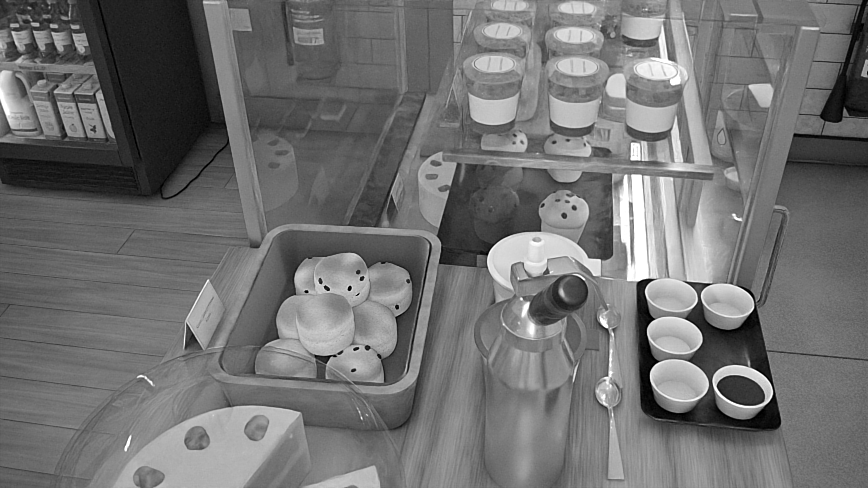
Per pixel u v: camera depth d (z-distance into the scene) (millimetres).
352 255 965
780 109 901
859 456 1944
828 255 2567
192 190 2946
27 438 2043
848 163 2986
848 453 1952
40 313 2425
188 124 3116
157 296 2477
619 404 893
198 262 2607
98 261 2623
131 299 2468
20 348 2306
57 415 2103
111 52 2561
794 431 2010
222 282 1076
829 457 1944
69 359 2267
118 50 2583
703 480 811
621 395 893
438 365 947
